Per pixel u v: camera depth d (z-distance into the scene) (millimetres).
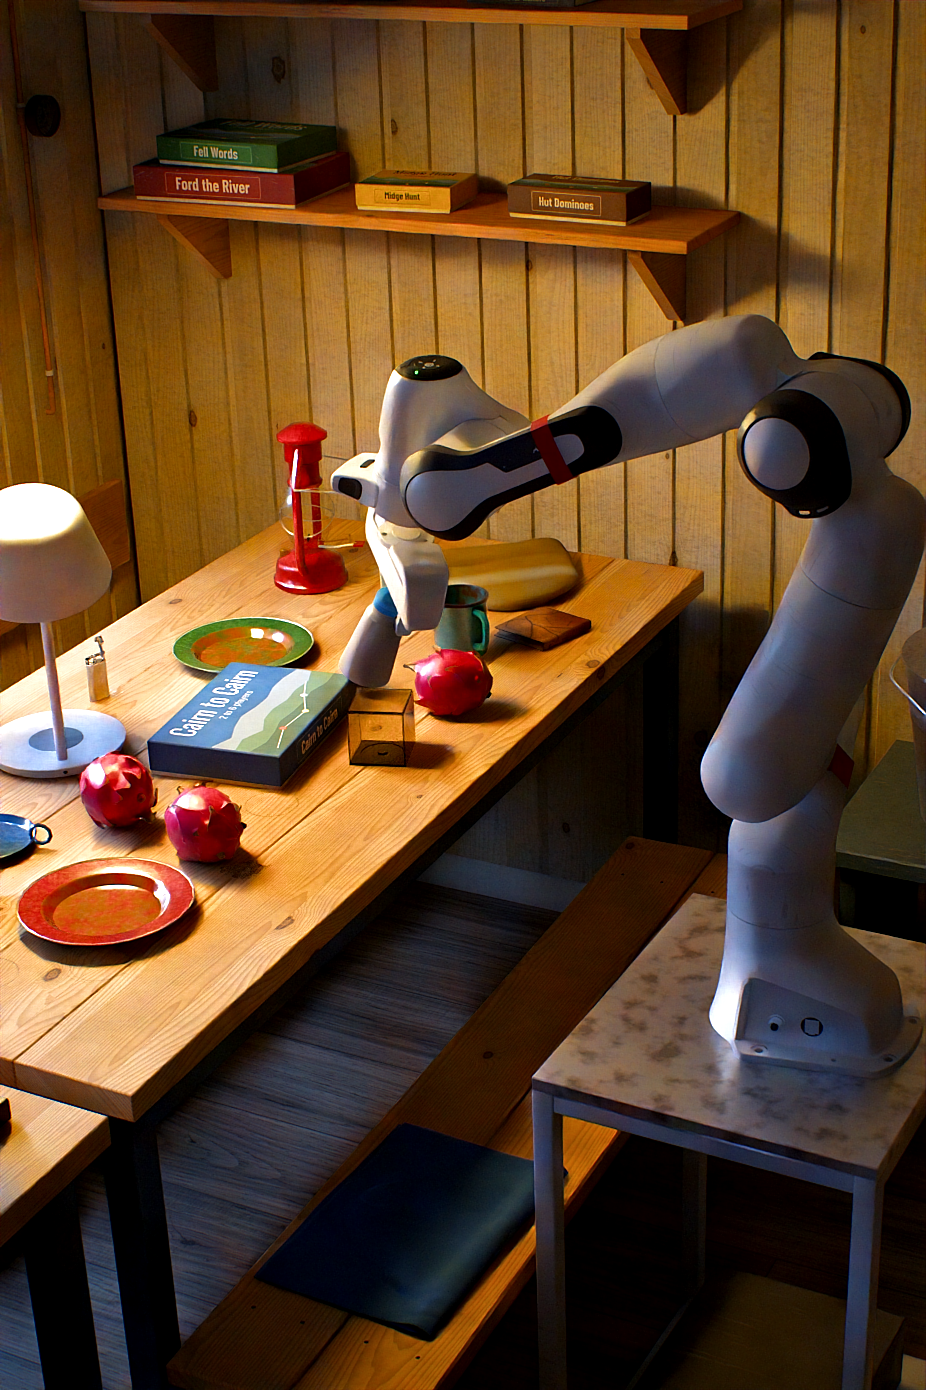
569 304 3608
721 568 3670
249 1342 2391
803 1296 2710
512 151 3548
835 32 3237
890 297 3363
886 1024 2311
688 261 3484
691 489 3636
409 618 2418
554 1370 2467
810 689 2157
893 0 3180
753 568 3640
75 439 3994
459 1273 2458
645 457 3652
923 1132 3426
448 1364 2348
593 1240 3220
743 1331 2657
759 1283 2736
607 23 3161
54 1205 2257
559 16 3190
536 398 3711
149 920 2617
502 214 3444
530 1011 2971
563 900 4070
